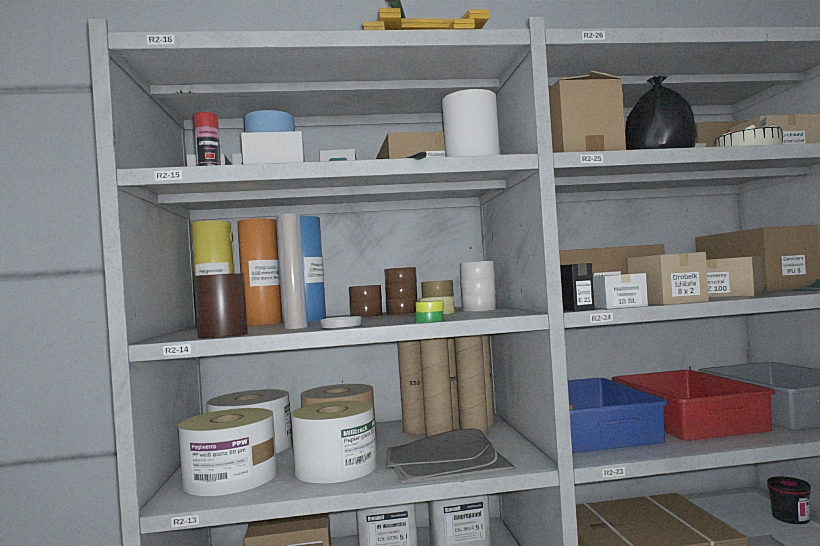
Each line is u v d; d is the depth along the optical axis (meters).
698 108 2.123
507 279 1.754
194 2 1.927
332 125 1.954
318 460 1.395
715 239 1.955
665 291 1.430
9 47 1.851
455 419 1.818
